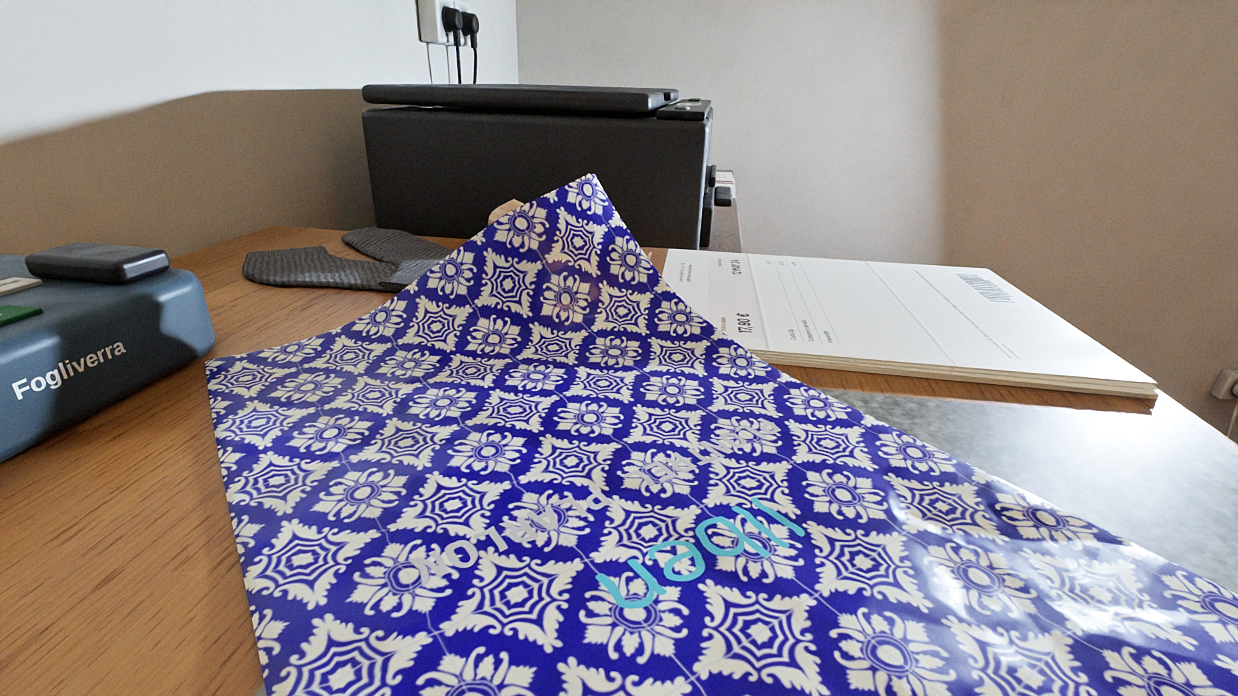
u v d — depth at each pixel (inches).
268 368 12.19
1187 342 53.85
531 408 10.92
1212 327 52.99
